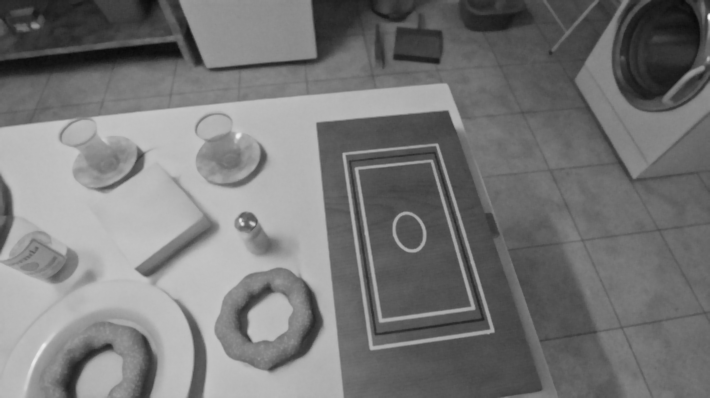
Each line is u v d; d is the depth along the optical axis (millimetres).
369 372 451
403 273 514
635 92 1415
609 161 1594
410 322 481
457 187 585
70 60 1917
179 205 580
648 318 1255
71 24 1752
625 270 1344
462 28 2050
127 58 1921
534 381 445
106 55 1934
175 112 730
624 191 1517
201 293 548
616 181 1542
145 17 1767
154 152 680
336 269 517
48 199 628
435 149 623
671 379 1156
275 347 484
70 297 521
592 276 1332
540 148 1627
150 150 682
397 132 641
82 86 1817
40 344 491
